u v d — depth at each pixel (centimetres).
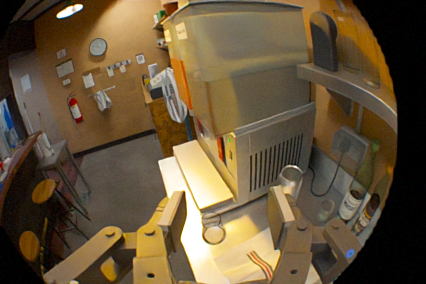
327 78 28.6
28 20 150.3
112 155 284.7
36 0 106.3
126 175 234.5
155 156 261.5
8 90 128.5
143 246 6.8
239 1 32.2
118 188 214.0
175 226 9.1
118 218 171.8
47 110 251.7
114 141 308.2
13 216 91.5
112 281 6.1
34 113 244.1
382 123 25.8
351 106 38.6
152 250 6.5
